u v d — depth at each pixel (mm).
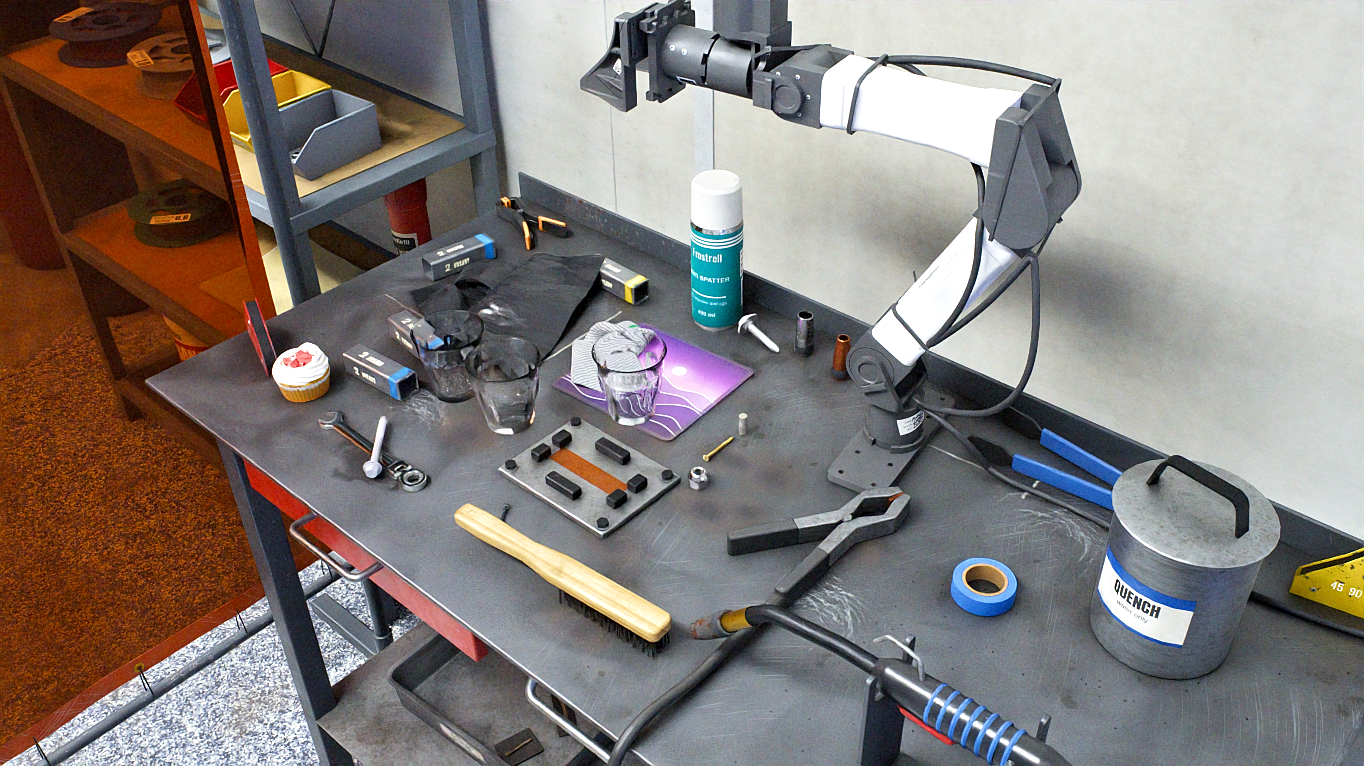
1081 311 1456
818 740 1068
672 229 1888
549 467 1354
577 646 1157
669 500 1320
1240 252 1288
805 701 1102
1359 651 1141
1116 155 1332
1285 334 1297
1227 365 1360
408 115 2071
